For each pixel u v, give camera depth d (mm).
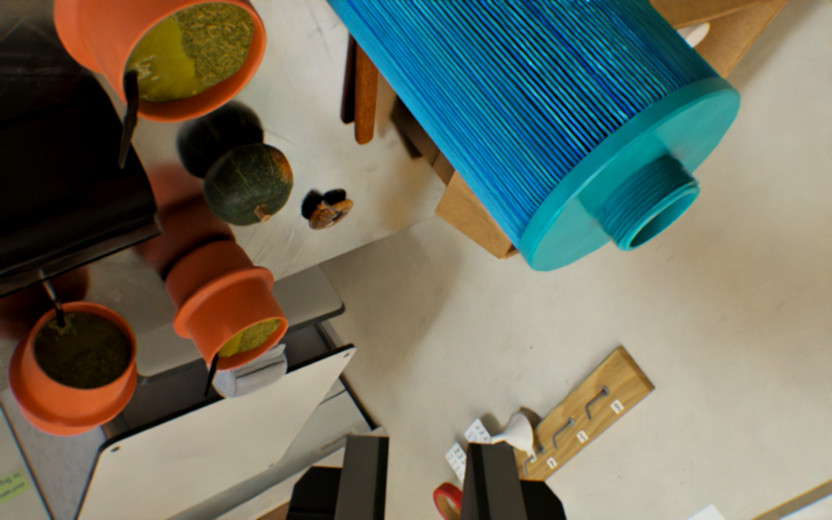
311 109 659
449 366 1630
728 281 1025
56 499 1320
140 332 789
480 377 1553
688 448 1176
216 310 693
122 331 668
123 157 383
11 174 466
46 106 491
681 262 1074
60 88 486
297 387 1301
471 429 1562
